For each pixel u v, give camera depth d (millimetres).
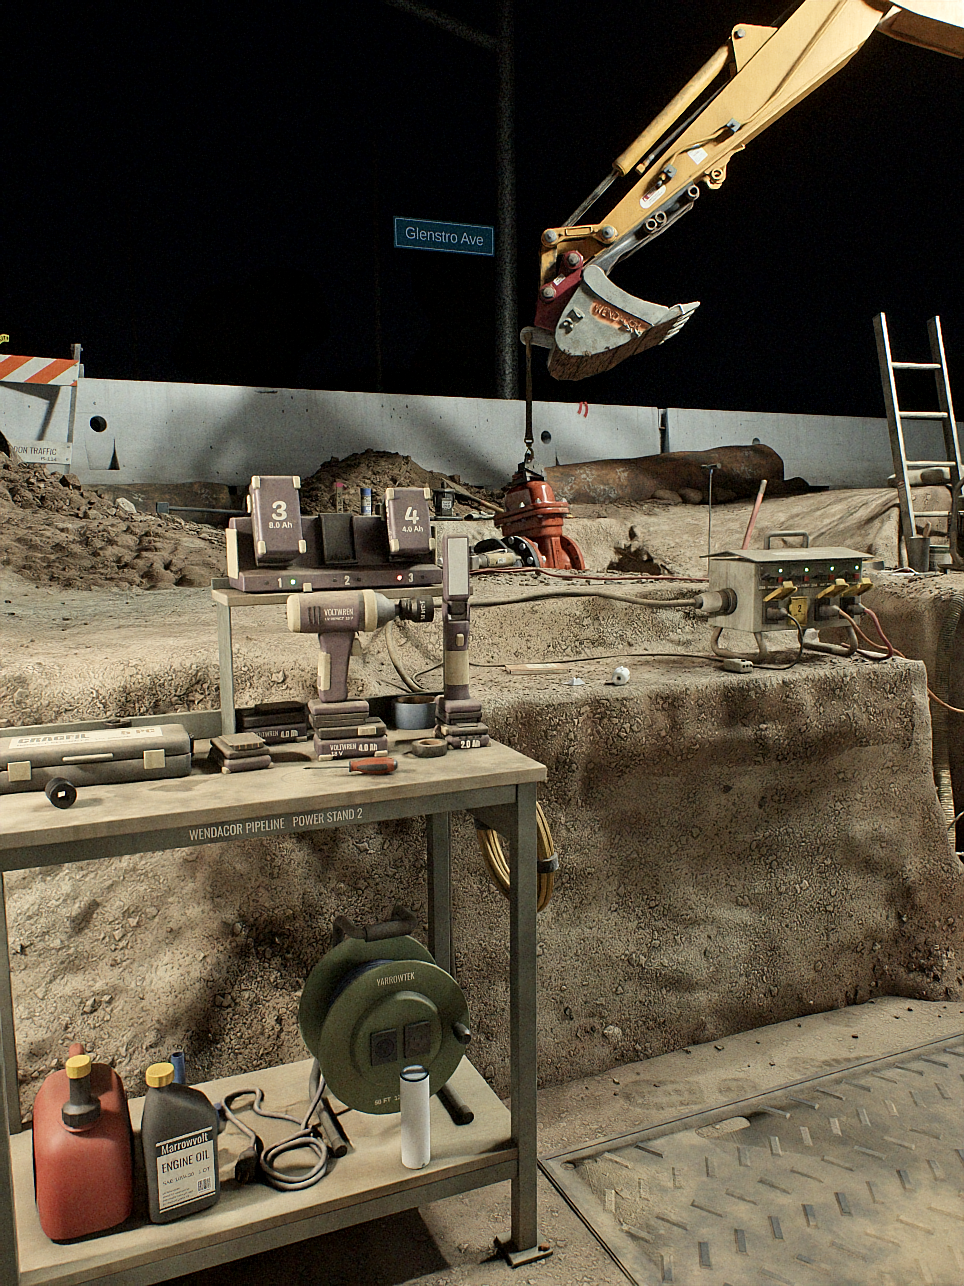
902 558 6104
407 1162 1694
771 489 8487
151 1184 1555
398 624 2603
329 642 1706
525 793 1668
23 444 6767
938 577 3713
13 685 1830
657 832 2456
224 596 1737
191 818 1446
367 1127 1808
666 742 2369
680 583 3194
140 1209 1603
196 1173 1580
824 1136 2093
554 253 5400
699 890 2518
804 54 5373
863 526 6312
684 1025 2450
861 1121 2139
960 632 3463
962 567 4314
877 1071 2328
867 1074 2317
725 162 5426
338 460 7789
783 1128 2121
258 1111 1845
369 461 7895
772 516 7173
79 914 1973
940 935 2728
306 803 1510
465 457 8769
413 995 1782
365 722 1742
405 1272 1740
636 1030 2407
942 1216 1858
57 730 1772
